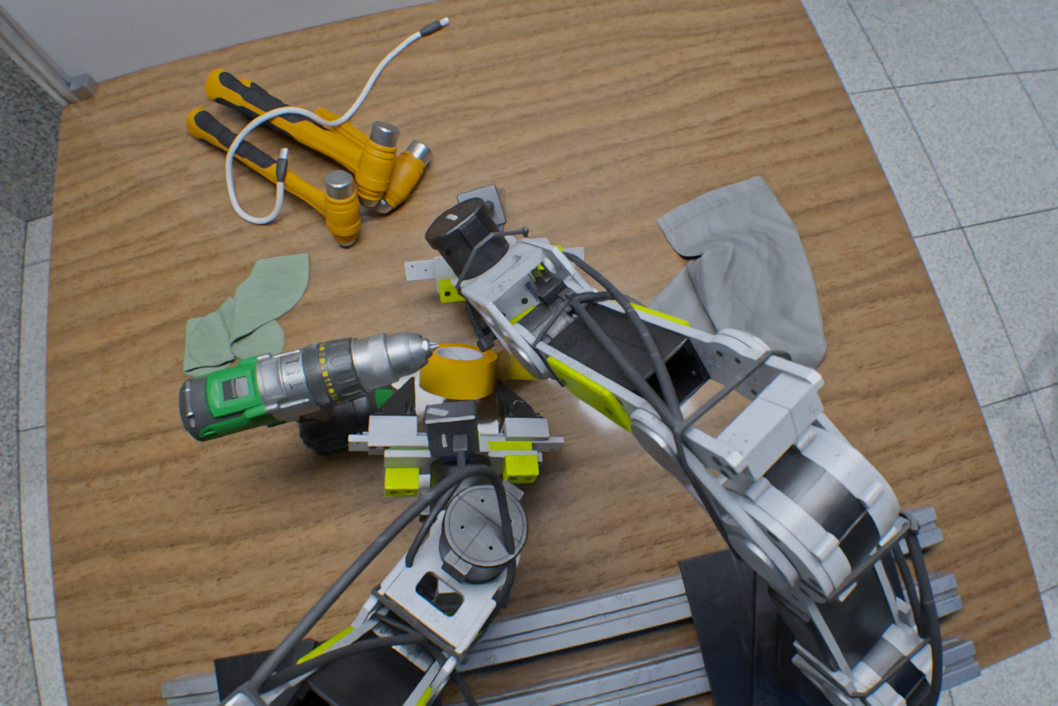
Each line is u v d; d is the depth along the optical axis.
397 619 0.440
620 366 0.348
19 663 1.248
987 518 0.655
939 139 1.729
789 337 0.709
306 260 0.737
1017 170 1.703
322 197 0.705
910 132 1.734
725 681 0.568
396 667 0.385
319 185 0.774
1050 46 1.857
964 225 1.646
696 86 0.820
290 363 0.477
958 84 1.792
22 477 1.432
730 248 0.699
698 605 0.589
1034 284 1.595
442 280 0.635
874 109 1.756
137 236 0.755
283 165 0.710
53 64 0.761
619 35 0.845
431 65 0.829
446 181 0.776
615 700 0.570
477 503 0.425
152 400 0.693
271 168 0.726
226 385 0.469
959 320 1.563
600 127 0.800
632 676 0.575
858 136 0.800
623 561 0.645
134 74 0.832
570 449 0.679
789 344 0.700
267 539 0.649
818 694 0.497
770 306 0.716
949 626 0.621
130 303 0.728
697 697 0.605
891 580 0.594
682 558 0.645
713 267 0.686
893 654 0.408
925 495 0.663
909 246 0.753
